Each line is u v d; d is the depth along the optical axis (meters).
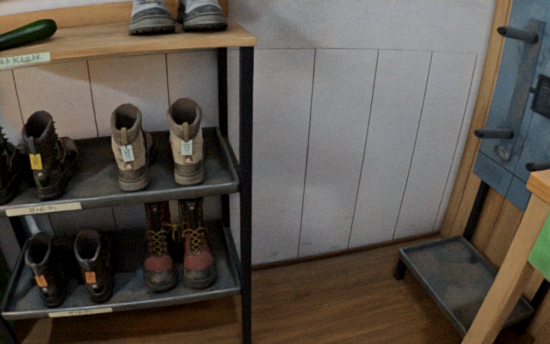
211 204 1.470
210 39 0.782
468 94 1.557
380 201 1.705
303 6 1.202
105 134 1.226
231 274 1.247
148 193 0.919
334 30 1.269
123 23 1.023
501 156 1.330
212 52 1.198
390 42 1.345
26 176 1.006
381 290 1.591
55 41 0.801
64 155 0.950
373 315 1.468
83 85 1.130
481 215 1.615
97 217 1.362
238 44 0.803
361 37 1.307
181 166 0.965
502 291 0.833
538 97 1.141
